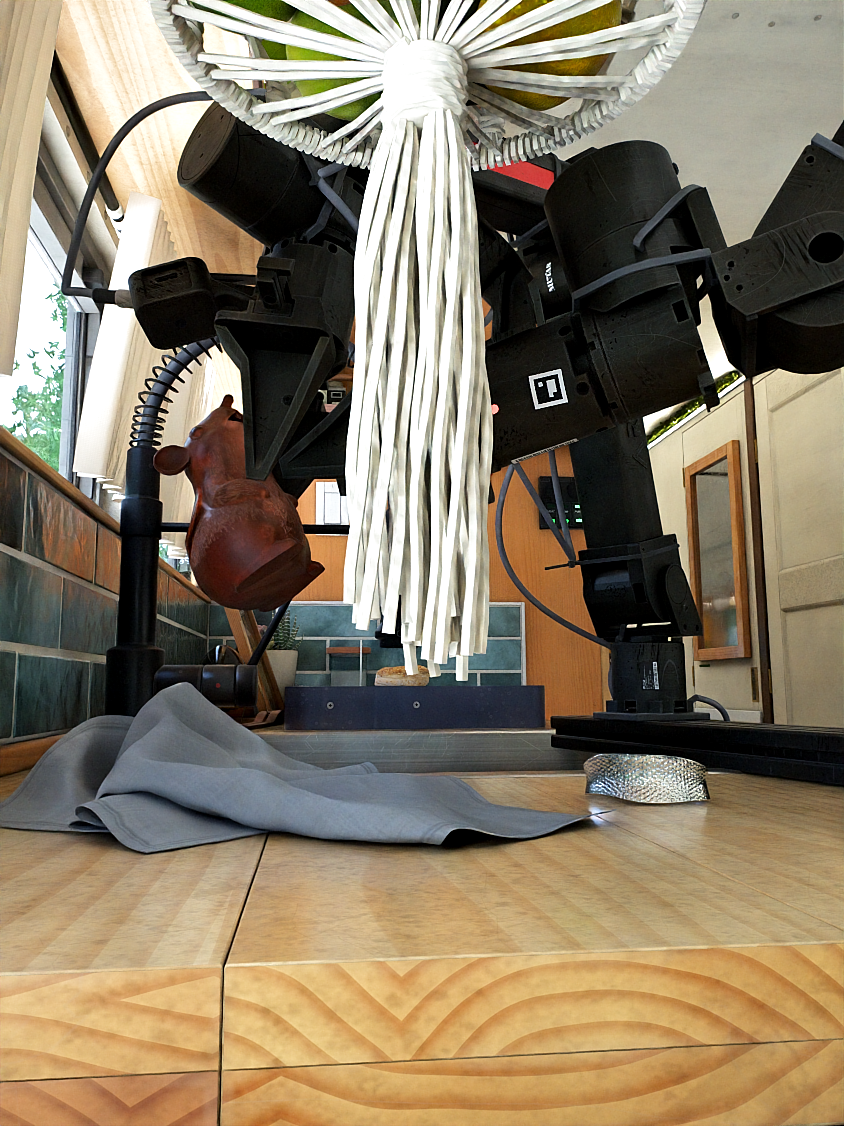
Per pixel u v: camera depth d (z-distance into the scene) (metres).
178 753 0.421
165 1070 0.187
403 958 0.196
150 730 0.428
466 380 0.310
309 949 0.203
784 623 2.507
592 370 0.405
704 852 0.318
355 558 0.312
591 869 0.289
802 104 1.514
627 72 1.397
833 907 0.238
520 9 0.368
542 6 0.336
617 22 0.381
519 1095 0.194
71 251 0.538
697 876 0.278
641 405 0.401
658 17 0.356
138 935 0.215
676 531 3.237
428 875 0.281
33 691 0.711
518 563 1.924
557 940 0.209
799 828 0.370
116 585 0.998
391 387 0.320
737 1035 0.201
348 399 0.409
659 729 0.690
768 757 0.576
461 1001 0.196
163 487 1.171
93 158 0.798
